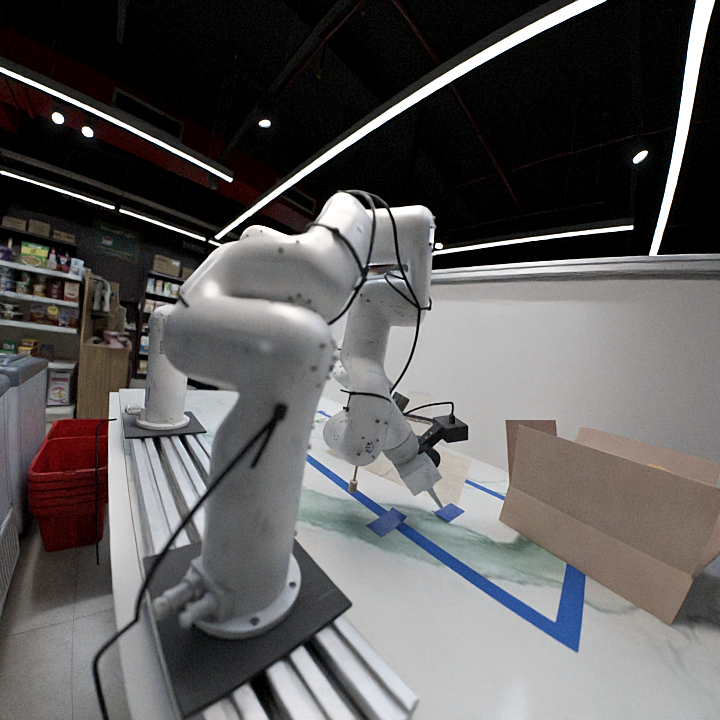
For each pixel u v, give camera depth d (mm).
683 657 257
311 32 1102
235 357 209
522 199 3393
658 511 341
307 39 1136
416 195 3813
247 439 210
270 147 3291
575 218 3199
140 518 388
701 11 616
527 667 258
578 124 2145
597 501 414
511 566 427
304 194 3429
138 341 4313
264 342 201
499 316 942
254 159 2951
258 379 202
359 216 311
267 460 216
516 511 541
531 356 861
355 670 212
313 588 286
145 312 4596
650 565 348
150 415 625
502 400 918
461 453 1006
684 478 313
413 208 370
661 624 313
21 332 2218
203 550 242
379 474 708
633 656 267
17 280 2133
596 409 727
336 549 411
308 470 662
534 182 3029
